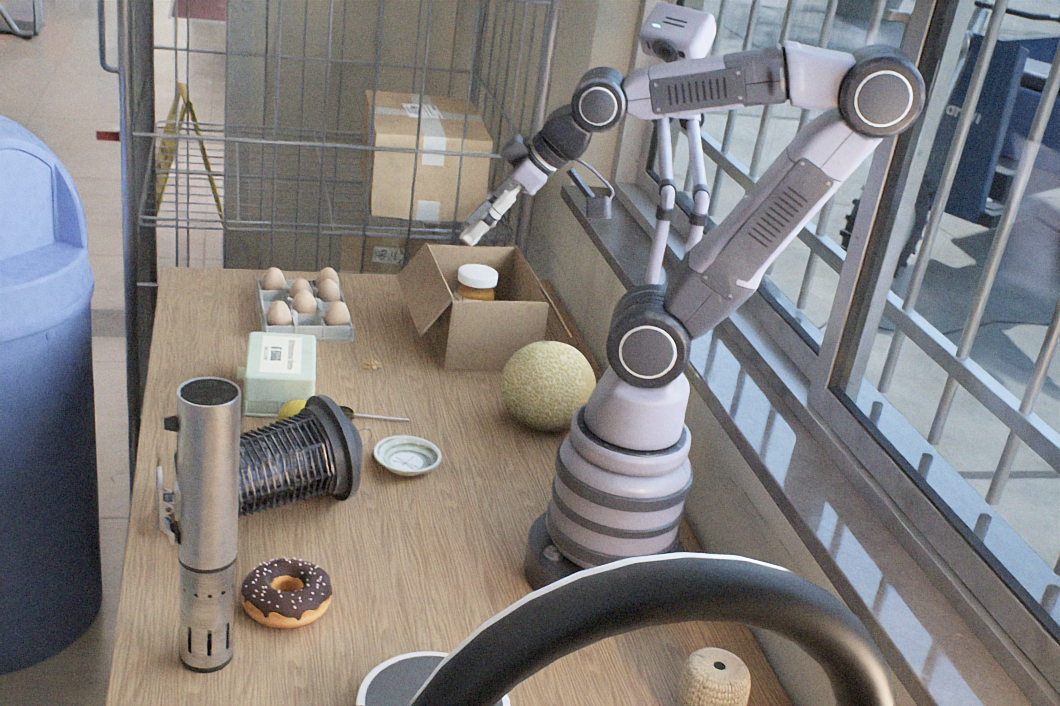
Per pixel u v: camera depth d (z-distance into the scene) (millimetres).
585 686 1317
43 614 2305
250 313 2048
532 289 2020
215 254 4266
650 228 2057
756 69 1176
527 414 1752
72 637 2399
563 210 2319
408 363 1956
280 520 1521
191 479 1145
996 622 1145
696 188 1519
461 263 2119
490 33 2982
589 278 2148
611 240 2022
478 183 2398
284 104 3378
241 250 3552
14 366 2038
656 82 1197
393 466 1653
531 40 2371
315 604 1333
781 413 1529
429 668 1253
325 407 1520
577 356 1766
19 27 6763
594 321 2116
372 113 2225
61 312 2073
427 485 1637
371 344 2001
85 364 2214
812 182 1209
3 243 2062
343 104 3413
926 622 1168
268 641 1316
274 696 1242
